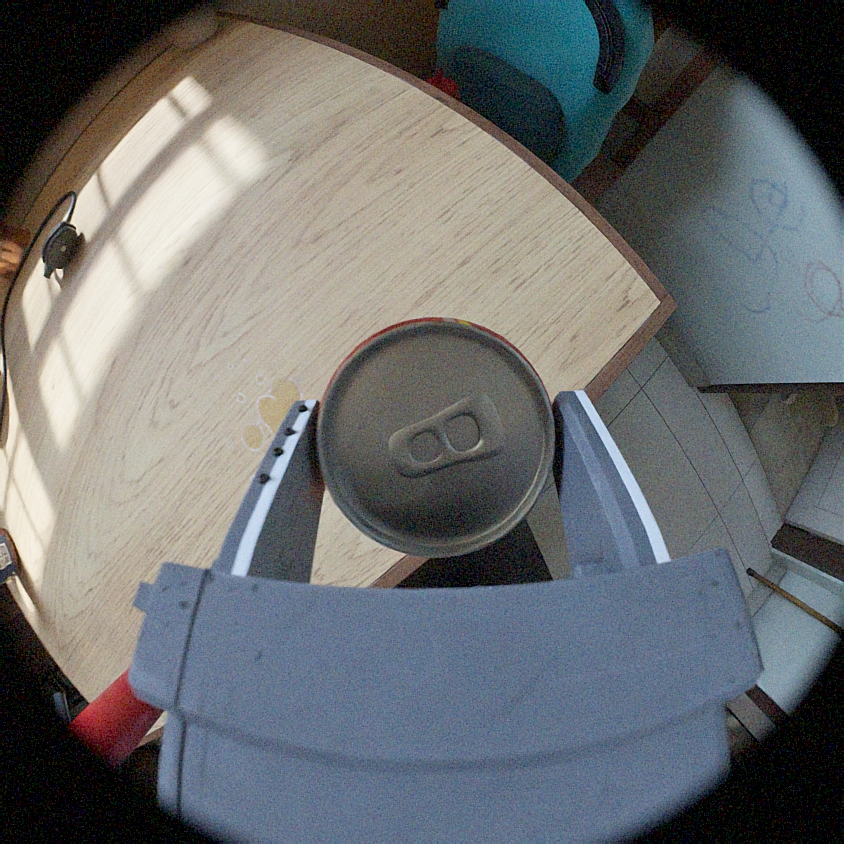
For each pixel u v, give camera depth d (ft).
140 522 0.705
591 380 0.665
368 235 0.654
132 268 0.667
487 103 1.190
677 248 1.981
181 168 0.648
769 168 0.850
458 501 0.300
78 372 0.687
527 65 0.889
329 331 0.667
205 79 0.625
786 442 3.049
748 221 1.245
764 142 0.756
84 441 0.698
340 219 0.653
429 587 2.657
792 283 1.211
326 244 0.657
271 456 0.263
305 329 0.668
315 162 0.645
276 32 0.609
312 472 0.308
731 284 1.733
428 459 0.298
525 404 0.296
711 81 0.723
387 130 0.637
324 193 0.650
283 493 0.245
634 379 3.077
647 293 0.646
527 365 0.282
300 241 0.657
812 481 2.862
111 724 0.404
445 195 0.645
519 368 0.292
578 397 0.305
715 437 3.079
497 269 0.653
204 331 0.672
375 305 0.662
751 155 0.894
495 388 0.295
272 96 0.632
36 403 0.699
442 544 0.305
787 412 3.026
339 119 0.636
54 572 0.738
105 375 0.685
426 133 0.636
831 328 1.069
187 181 0.651
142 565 0.713
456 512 0.301
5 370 0.691
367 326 0.665
